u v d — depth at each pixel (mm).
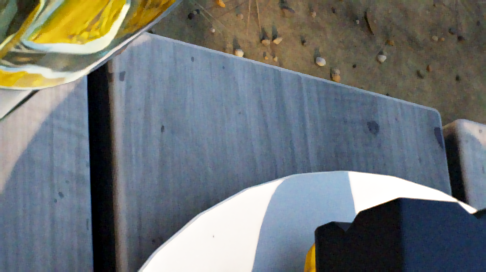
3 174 351
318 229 129
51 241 352
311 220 388
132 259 366
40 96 368
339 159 429
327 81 440
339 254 125
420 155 454
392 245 117
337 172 394
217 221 362
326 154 427
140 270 339
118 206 372
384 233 119
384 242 119
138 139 383
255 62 423
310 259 370
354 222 123
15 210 349
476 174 469
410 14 1686
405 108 458
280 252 380
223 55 416
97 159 385
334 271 125
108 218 374
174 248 349
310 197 388
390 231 118
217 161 398
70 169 365
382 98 453
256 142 410
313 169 421
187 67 405
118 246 368
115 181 375
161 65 399
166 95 395
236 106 411
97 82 394
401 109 457
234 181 399
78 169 366
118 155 378
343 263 124
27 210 351
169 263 347
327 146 428
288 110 424
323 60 1546
